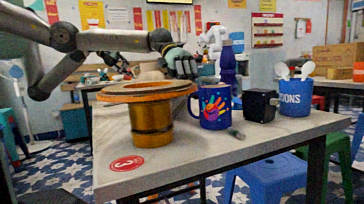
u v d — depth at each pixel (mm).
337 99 1963
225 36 3627
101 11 2791
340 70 1144
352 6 4842
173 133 443
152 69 931
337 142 1056
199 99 501
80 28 2724
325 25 4625
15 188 1635
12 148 1848
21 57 888
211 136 450
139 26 3020
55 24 618
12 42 804
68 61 941
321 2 4461
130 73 959
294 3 4155
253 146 392
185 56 578
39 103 2663
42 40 616
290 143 434
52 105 2726
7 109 1943
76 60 947
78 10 2683
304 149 1070
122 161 361
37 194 1099
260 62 4029
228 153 370
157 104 397
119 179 305
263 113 500
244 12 3709
